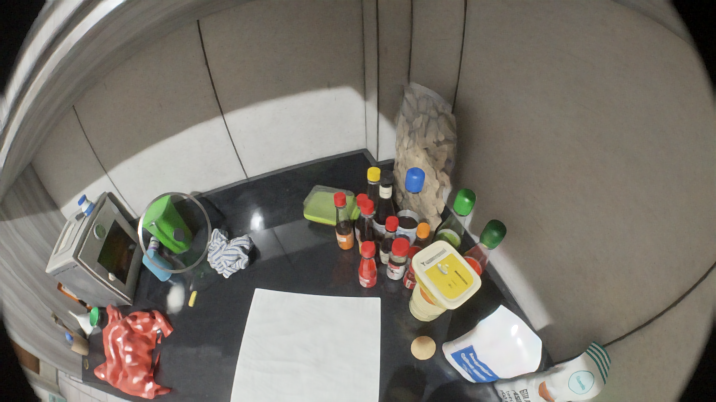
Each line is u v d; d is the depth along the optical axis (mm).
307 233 610
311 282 503
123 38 121
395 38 401
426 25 342
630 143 93
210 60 357
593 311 157
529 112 225
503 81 246
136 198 477
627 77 67
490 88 276
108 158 345
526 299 299
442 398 296
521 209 290
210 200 596
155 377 265
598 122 128
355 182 760
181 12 178
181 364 316
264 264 538
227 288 483
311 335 409
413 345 382
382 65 444
